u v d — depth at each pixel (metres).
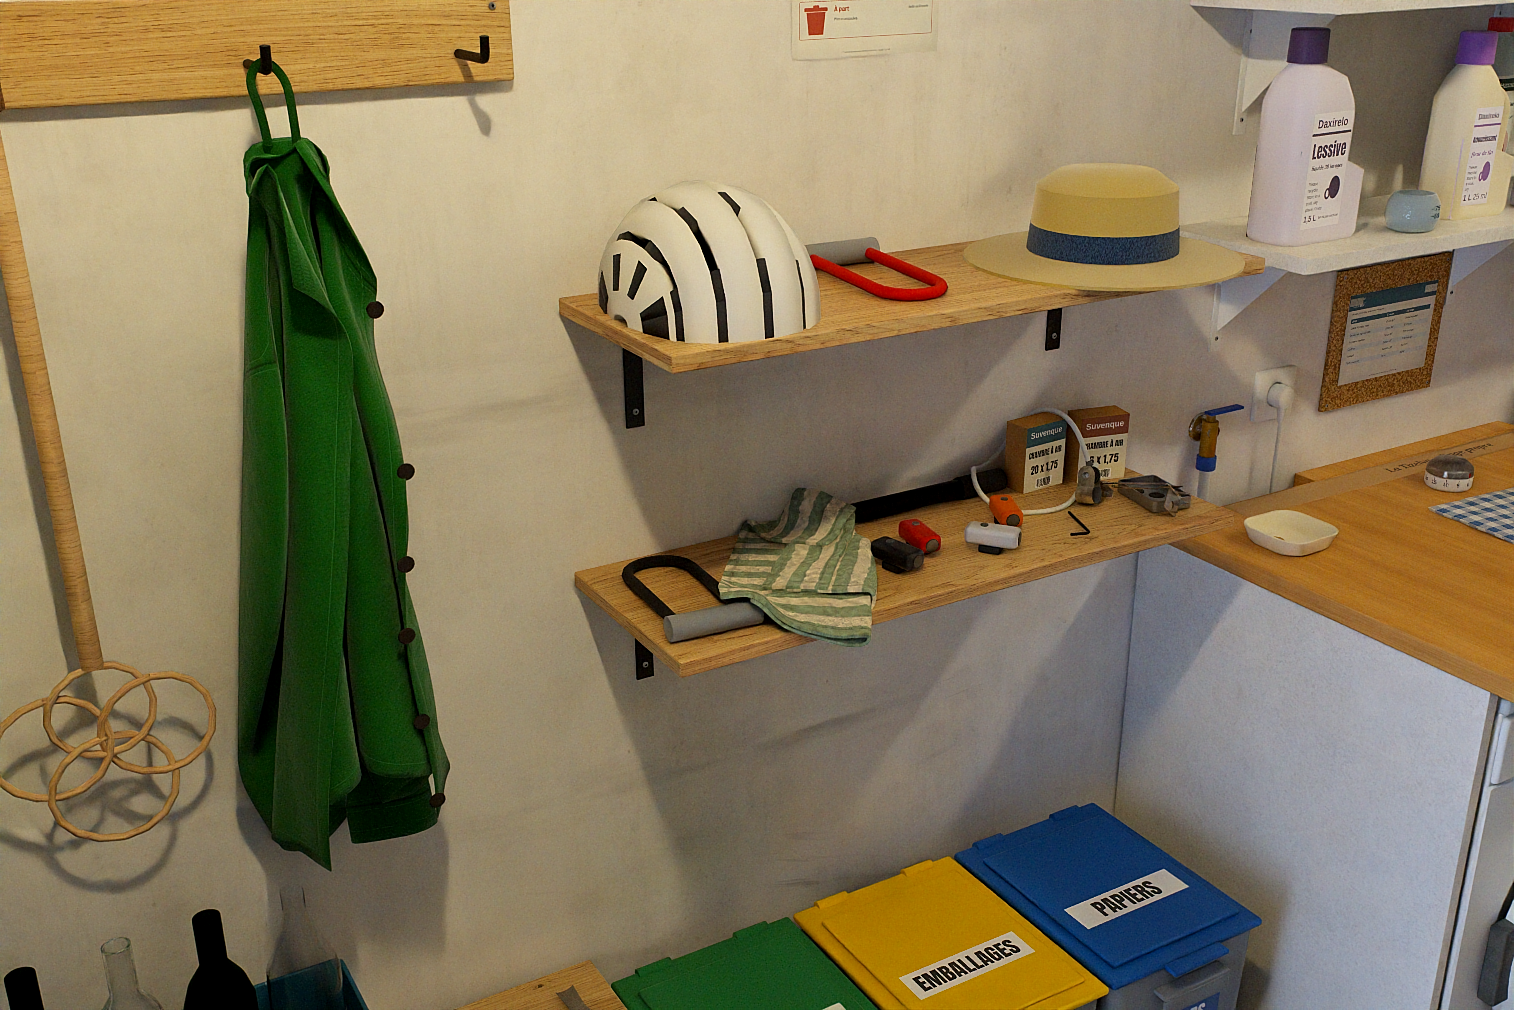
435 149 1.583
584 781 1.945
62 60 1.367
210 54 1.427
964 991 1.960
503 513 1.760
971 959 2.018
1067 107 1.994
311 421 1.441
